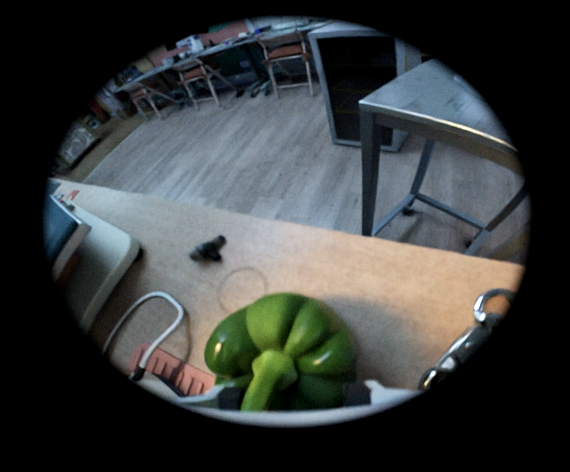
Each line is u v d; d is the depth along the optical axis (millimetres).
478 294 146
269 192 1495
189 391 159
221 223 266
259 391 75
